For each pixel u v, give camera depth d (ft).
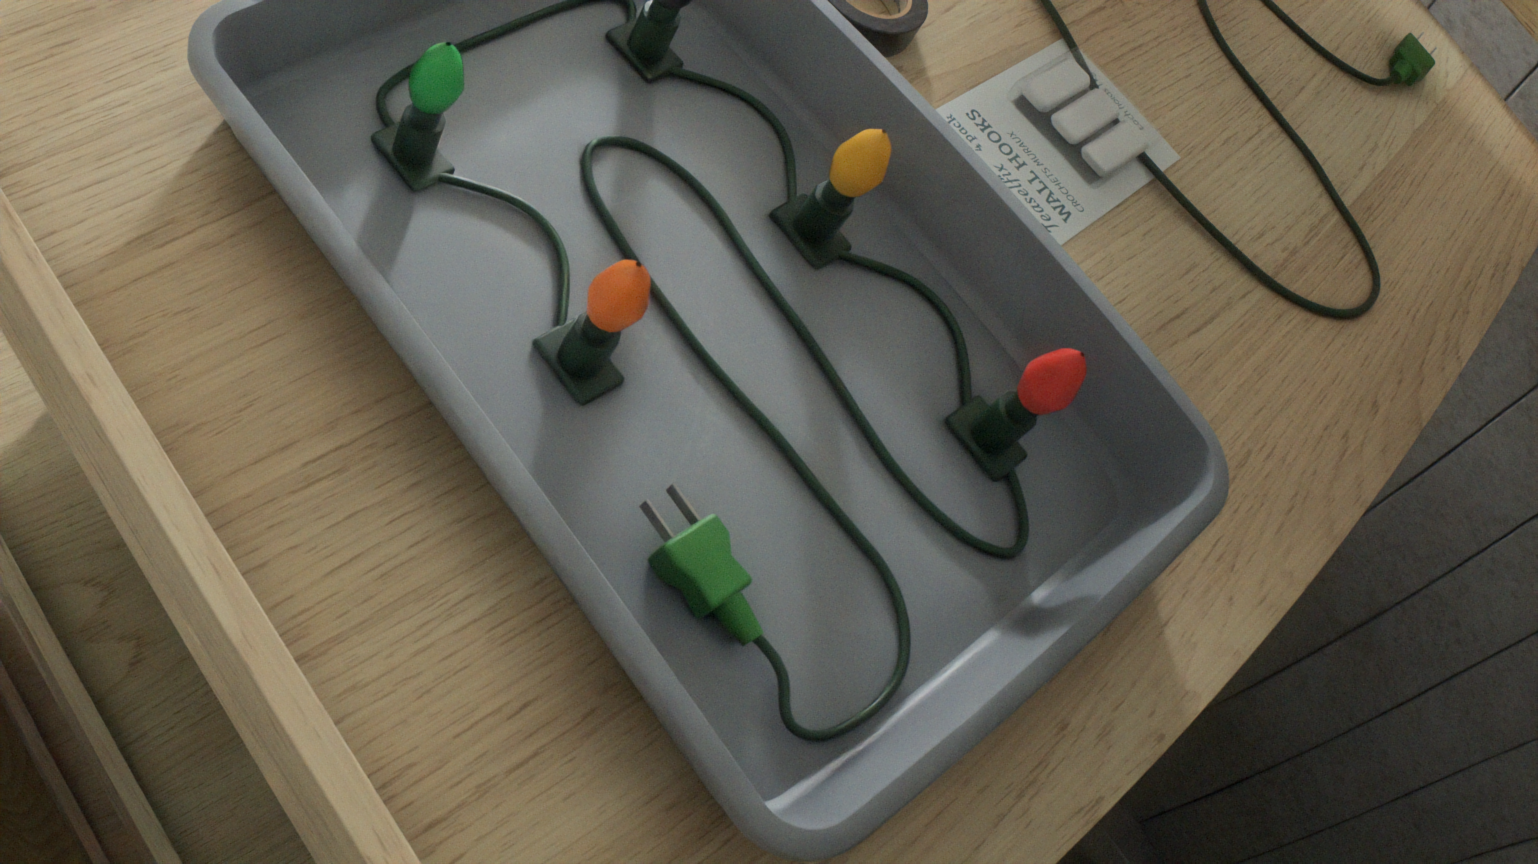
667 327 1.682
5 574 2.954
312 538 1.544
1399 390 1.658
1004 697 1.292
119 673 2.975
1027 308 1.641
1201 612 1.486
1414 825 3.099
